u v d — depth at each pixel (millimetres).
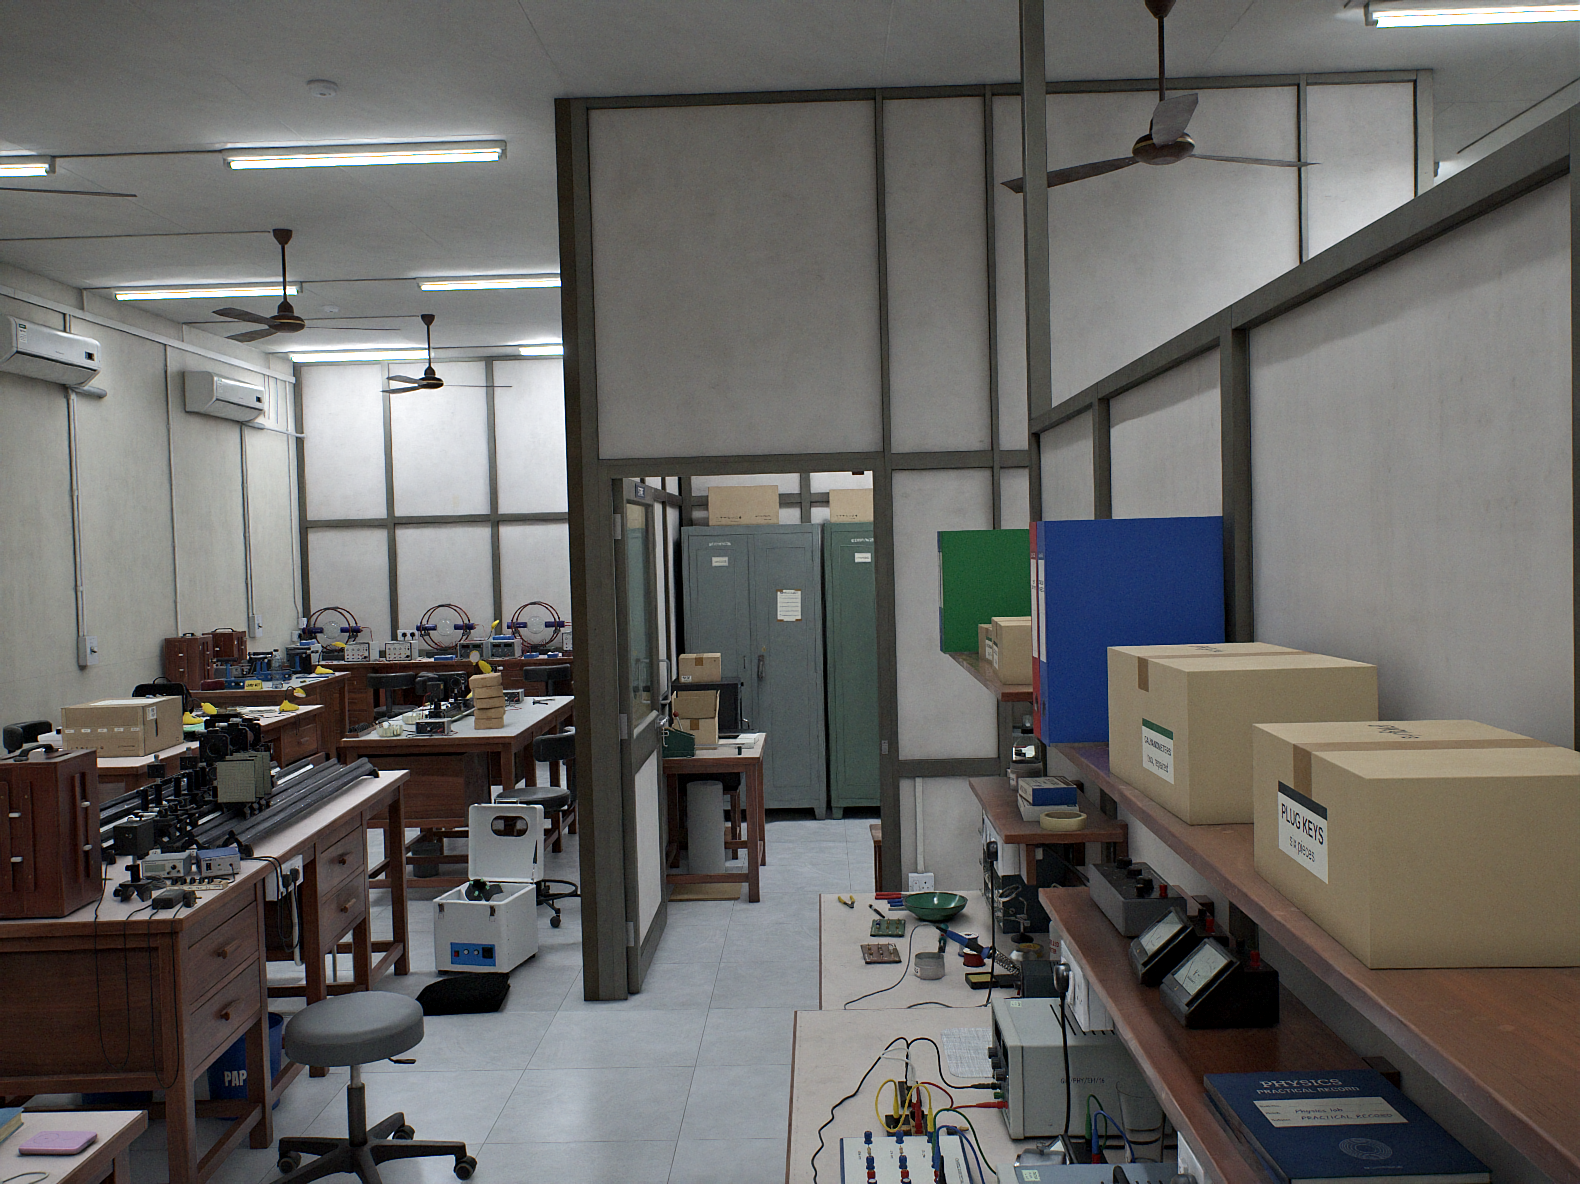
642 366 5508
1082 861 3479
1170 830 1500
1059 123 5444
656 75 5220
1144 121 5438
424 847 7913
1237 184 5440
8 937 3652
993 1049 2398
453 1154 4010
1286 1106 1403
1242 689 1514
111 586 9288
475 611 12695
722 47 4945
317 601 12719
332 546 12698
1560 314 1199
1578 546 1134
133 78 5099
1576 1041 856
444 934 5955
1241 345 2061
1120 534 2097
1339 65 5316
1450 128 6199
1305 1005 1808
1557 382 1207
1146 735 1685
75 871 3727
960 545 3855
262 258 8222
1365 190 5432
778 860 7968
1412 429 1503
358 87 5264
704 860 7618
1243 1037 1698
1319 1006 1837
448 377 12622
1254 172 5437
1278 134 5430
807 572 9014
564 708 8426
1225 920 2262
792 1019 5299
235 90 5260
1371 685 1516
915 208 5466
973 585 3859
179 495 10312
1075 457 3467
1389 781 1000
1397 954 1005
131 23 4577
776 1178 3974
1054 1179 1740
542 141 6023
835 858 7980
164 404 10112
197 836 4370
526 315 10462
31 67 4958
